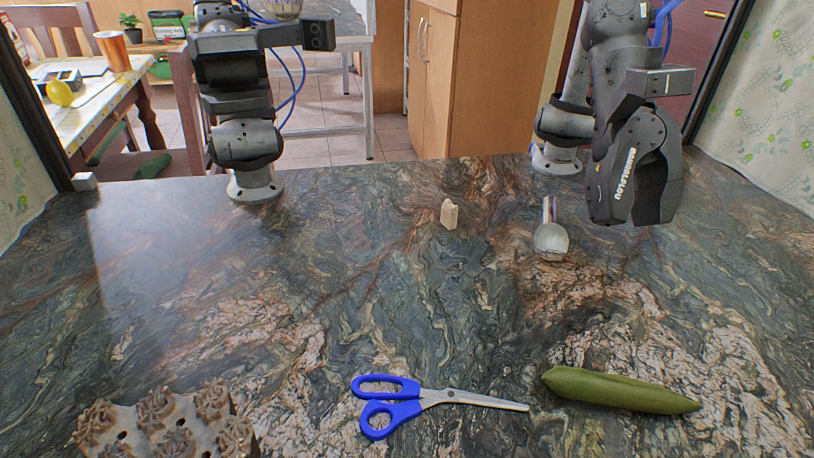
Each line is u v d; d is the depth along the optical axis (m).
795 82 0.818
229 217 0.777
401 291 0.636
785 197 0.856
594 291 0.643
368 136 2.556
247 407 0.484
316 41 0.579
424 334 0.572
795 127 0.821
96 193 0.833
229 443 0.375
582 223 0.783
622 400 0.471
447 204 0.743
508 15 1.691
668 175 0.465
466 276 0.664
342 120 3.142
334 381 0.513
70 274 0.651
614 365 0.539
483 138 1.986
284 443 0.453
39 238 0.719
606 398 0.473
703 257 0.712
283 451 0.446
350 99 3.488
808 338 0.579
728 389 0.515
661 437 0.466
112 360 0.531
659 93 0.379
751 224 0.791
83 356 0.534
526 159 0.981
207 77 0.513
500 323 0.590
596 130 0.516
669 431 0.471
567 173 0.911
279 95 3.530
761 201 0.856
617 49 0.489
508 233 0.755
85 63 1.604
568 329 0.584
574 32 1.609
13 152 0.725
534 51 1.798
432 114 2.132
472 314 0.602
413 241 0.732
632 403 0.470
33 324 0.573
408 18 2.753
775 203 0.851
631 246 0.732
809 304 0.630
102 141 1.389
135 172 1.482
